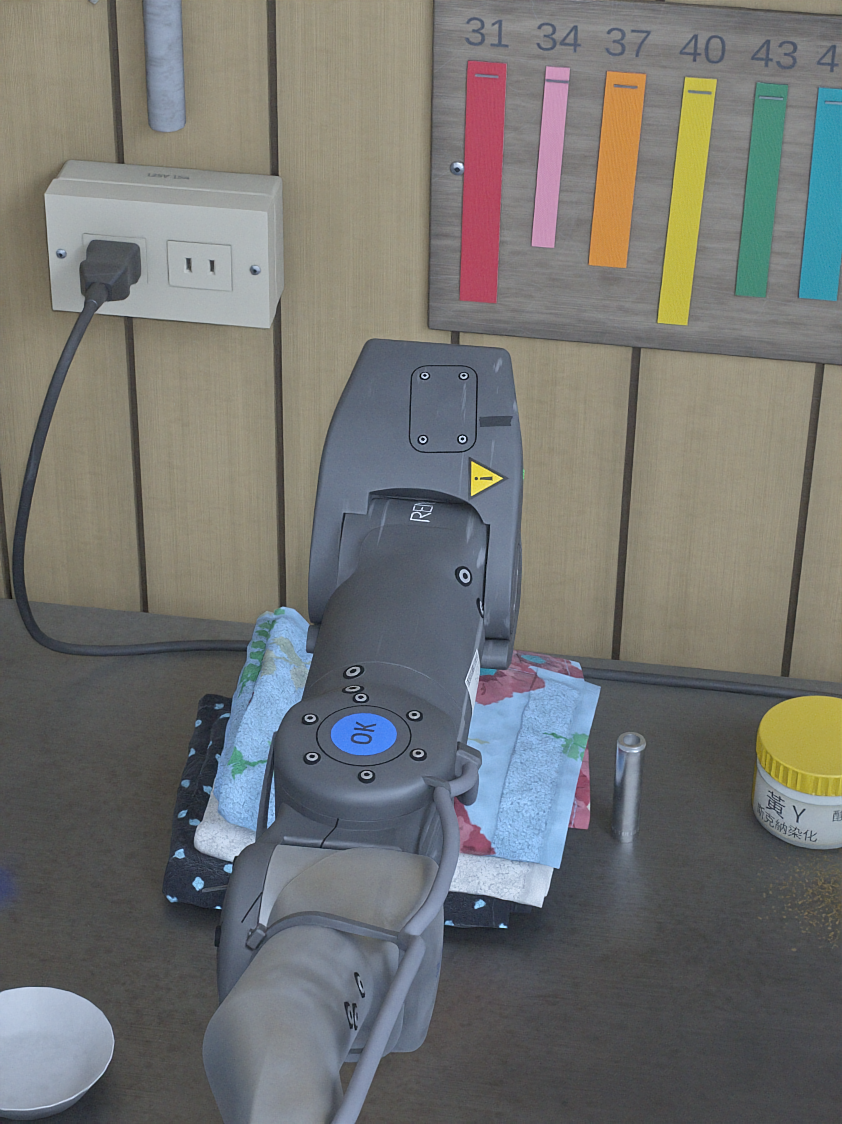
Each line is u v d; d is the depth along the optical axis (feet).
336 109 4.611
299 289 4.824
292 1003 2.488
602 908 4.520
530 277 4.716
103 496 5.149
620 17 4.415
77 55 4.627
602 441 4.909
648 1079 4.193
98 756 4.838
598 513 4.999
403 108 4.590
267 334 4.888
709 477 4.917
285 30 4.541
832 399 4.785
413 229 4.720
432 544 3.468
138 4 4.555
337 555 3.517
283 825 3.072
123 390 5.004
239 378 4.951
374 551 3.459
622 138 4.534
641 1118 4.124
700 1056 4.236
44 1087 4.157
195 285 4.680
